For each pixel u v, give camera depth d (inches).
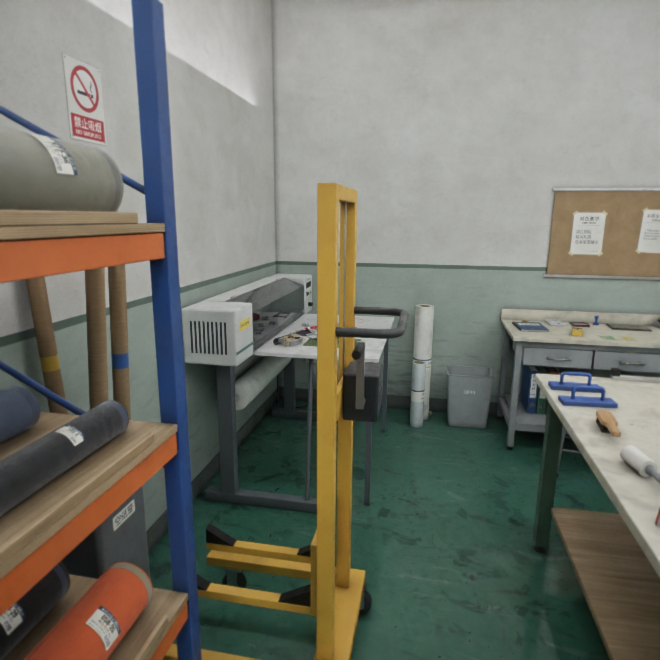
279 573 80.70
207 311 95.45
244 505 109.90
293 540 98.14
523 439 143.65
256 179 142.02
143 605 46.21
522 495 114.63
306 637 75.54
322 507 58.48
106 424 41.26
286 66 150.55
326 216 51.20
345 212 58.03
